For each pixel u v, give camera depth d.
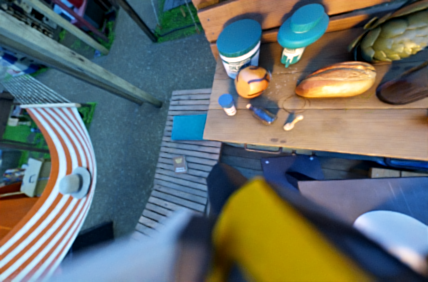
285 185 1.071
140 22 1.619
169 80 1.711
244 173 1.213
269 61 0.401
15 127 3.485
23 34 0.676
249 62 0.353
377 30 0.253
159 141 1.637
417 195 0.293
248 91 0.343
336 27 0.341
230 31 0.324
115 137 1.954
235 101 0.424
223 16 0.349
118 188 1.790
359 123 0.306
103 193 1.887
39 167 1.787
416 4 0.218
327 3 0.292
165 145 1.194
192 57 1.622
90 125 2.233
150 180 1.608
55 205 1.044
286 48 0.310
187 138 1.053
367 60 0.285
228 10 0.332
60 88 2.832
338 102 0.325
